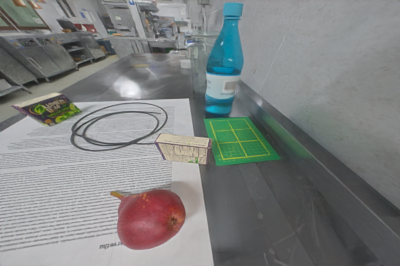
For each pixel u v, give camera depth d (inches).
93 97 17.22
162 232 4.46
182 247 5.67
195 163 9.23
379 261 5.53
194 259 5.39
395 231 5.10
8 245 5.55
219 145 10.66
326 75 7.98
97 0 214.88
